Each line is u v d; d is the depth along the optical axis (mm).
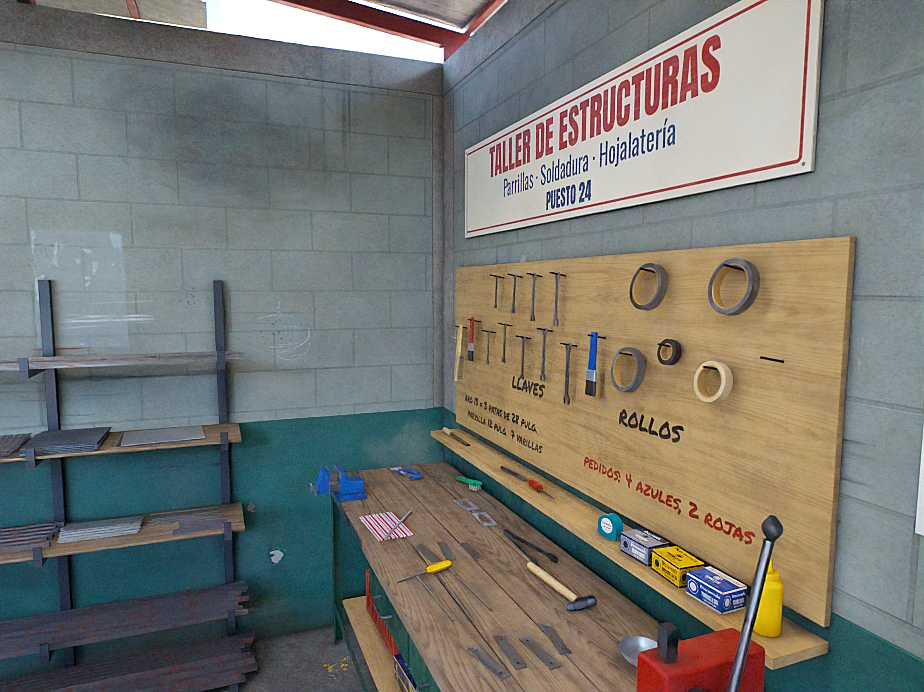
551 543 2269
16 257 2643
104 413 2825
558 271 2200
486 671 1513
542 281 2310
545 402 2323
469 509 2604
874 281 1169
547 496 2173
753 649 1096
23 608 2780
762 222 1401
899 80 1113
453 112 3141
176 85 2804
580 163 2057
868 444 1191
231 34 2868
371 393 3285
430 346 3383
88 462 2820
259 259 3010
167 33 2771
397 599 1861
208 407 2989
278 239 3034
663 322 1694
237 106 2907
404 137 3217
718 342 1511
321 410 3194
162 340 2885
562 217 2175
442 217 3337
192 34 2808
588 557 2124
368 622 2916
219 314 2927
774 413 1366
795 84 1295
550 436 2298
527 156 2397
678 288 1634
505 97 2584
